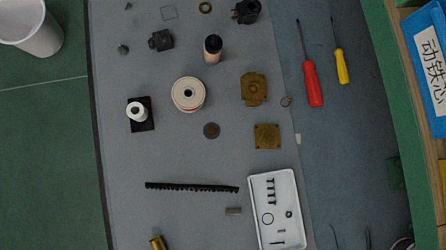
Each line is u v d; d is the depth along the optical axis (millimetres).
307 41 584
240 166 530
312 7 598
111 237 494
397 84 268
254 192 521
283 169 522
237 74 558
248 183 519
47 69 1319
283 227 515
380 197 545
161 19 562
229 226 511
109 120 522
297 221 519
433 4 222
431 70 240
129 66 542
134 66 542
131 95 533
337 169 547
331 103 567
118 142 518
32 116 1279
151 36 555
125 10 559
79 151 1274
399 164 555
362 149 558
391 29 263
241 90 520
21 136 1260
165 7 567
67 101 1305
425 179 246
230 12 577
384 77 286
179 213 507
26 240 1189
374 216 538
